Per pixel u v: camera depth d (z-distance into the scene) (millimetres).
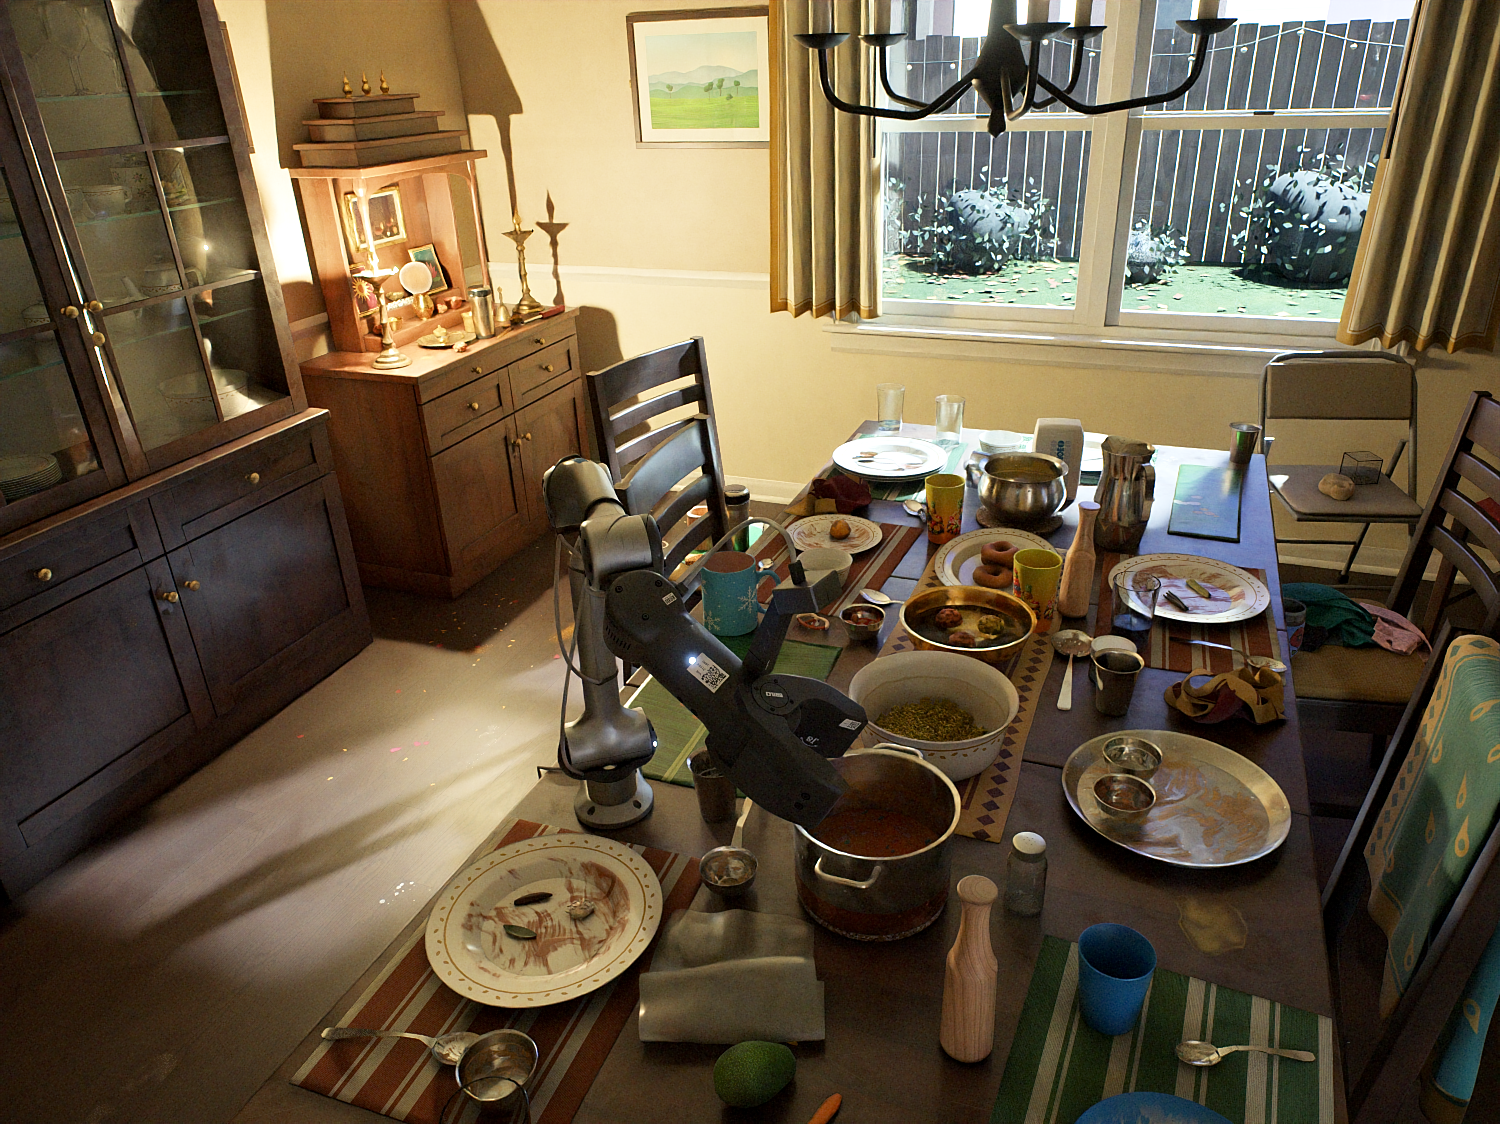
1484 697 1206
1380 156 3010
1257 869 1266
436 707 3022
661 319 4175
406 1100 1020
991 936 1184
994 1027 1075
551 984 1116
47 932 2276
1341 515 2973
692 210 3936
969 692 1545
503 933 1204
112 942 2243
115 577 2500
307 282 3477
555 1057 1058
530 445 3931
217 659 2796
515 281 4345
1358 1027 1949
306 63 3354
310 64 3370
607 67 3822
